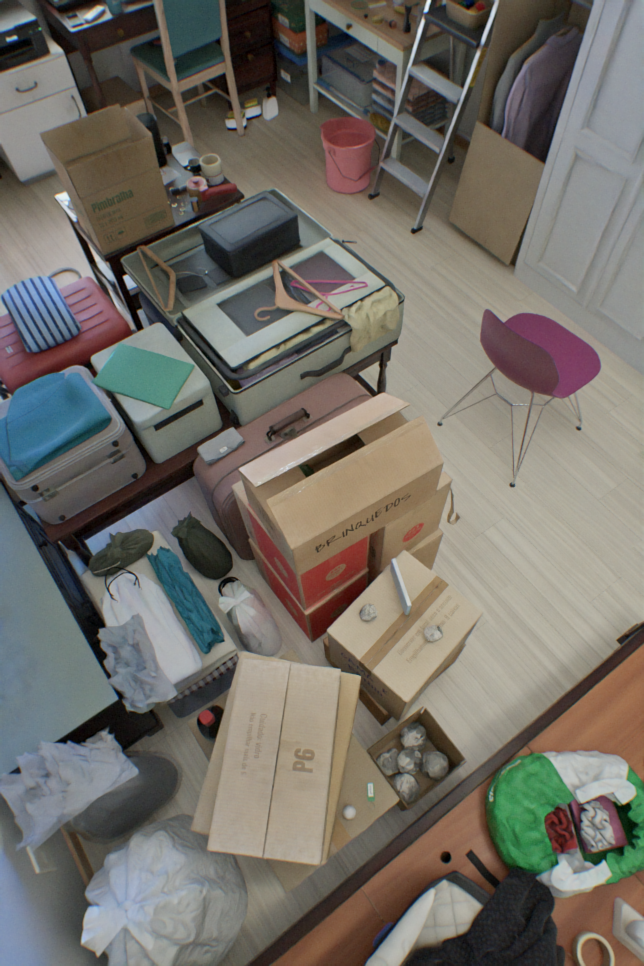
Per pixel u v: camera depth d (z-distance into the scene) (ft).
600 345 10.050
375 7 10.994
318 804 4.378
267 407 7.257
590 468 8.907
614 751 6.091
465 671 7.541
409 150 12.836
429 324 10.390
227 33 11.654
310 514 5.188
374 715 7.187
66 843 6.532
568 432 9.227
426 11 9.825
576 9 9.375
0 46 10.666
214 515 7.778
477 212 10.760
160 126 13.555
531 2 8.895
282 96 13.996
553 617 7.838
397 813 6.797
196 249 8.166
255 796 4.407
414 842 5.759
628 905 5.417
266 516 5.492
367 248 11.377
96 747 6.446
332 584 6.685
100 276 9.761
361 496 5.317
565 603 7.924
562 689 7.397
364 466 5.306
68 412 6.336
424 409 9.518
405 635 5.792
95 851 6.703
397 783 6.534
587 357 7.992
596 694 6.365
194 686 6.744
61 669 5.875
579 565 8.175
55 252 11.599
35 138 11.953
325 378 7.430
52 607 6.188
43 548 7.239
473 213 10.841
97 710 5.677
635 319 9.241
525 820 5.424
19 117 11.546
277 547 5.882
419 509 6.224
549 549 8.303
